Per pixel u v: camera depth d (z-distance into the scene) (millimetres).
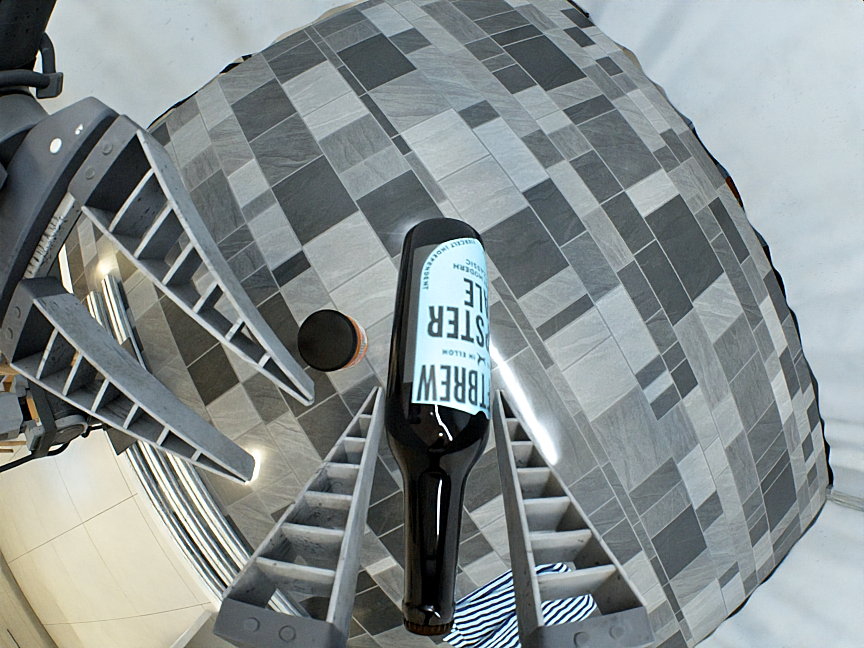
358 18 474
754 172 406
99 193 82
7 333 70
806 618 245
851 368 334
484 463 421
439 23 474
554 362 432
